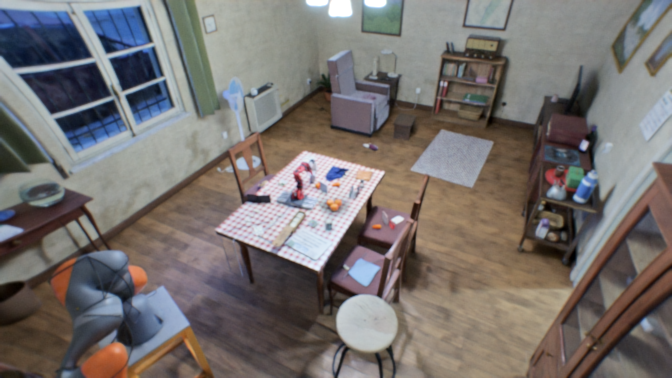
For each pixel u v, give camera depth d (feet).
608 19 14.647
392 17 18.061
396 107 20.415
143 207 12.746
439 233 12.043
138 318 5.970
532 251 11.387
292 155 16.184
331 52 20.698
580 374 5.536
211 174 14.956
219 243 11.720
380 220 10.349
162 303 7.024
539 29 15.630
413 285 10.320
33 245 10.147
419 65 18.820
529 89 17.111
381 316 6.987
